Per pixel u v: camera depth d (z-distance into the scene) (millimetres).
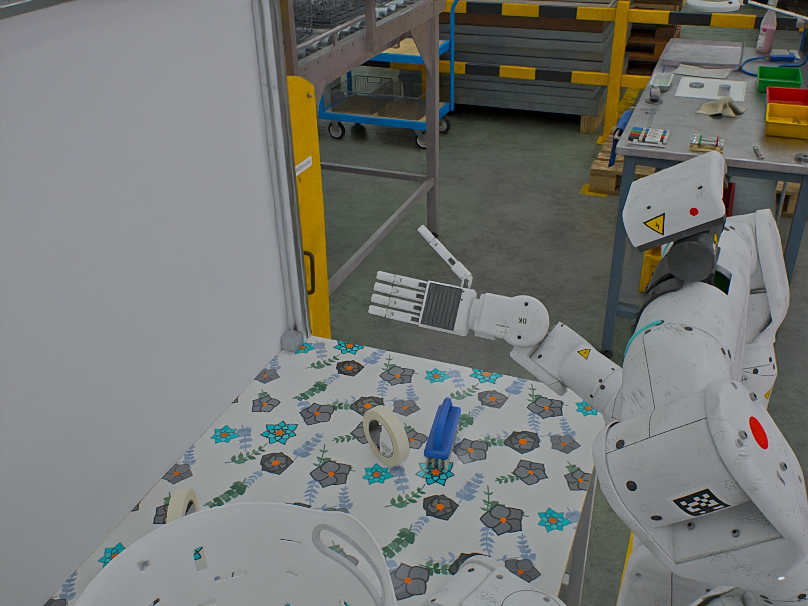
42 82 1103
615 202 4503
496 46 5481
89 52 1175
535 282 3732
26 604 1245
